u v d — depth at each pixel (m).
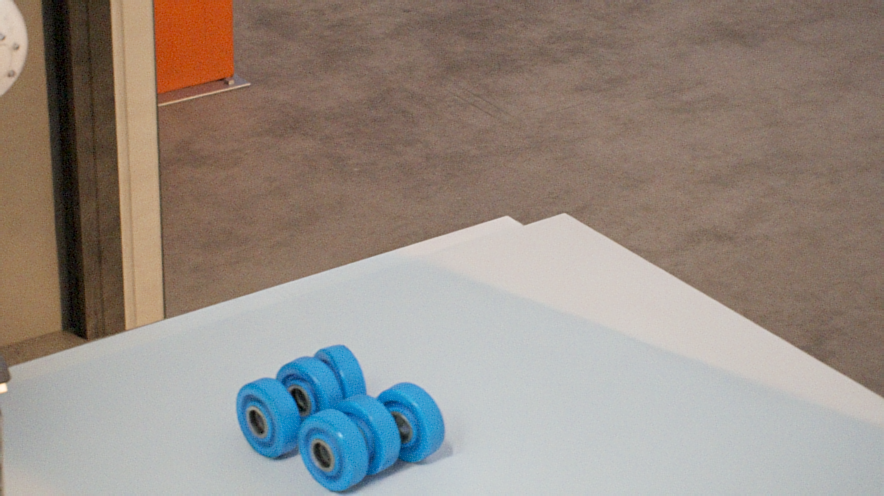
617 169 4.381
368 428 1.662
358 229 4.093
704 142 4.519
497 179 4.319
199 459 1.699
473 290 1.973
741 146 4.506
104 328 3.680
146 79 3.531
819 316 3.832
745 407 1.798
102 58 3.463
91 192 3.553
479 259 2.030
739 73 4.880
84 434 1.727
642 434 1.753
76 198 3.556
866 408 1.802
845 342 3.748
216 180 4.273
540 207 4.206
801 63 4.949
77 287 3.648
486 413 1.776
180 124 4.520
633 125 4.590
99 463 1.689
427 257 2.031
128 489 1.657
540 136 4.521
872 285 3.948
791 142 4.533
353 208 4.176
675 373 1.846
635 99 4.722
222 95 4.670
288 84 4.738
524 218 4.159
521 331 1.905
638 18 5.185
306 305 1.937
